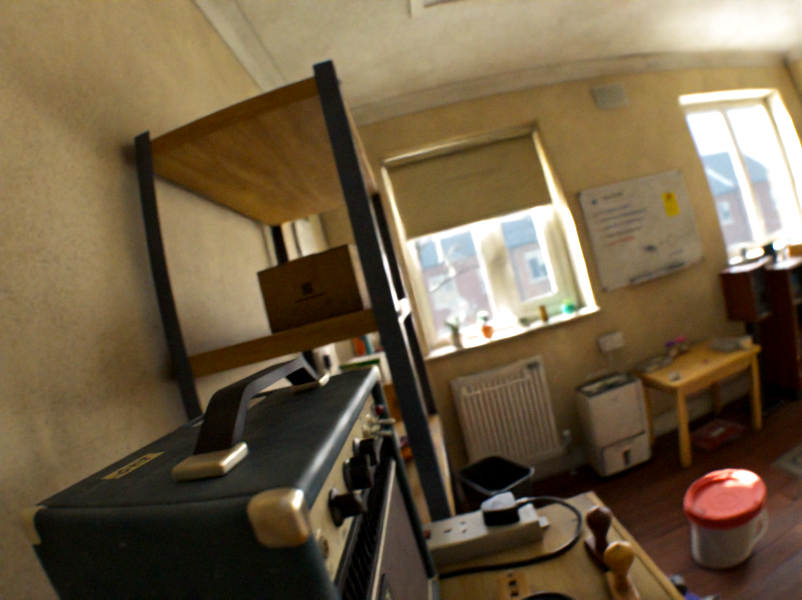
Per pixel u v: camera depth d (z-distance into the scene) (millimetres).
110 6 560
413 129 2309
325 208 1281
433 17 1542
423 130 2307
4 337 307
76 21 462
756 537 969
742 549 965
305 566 132
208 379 735
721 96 2287
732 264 2172
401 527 363
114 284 526
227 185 847
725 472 1207
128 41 630
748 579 873
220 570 133
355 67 1807
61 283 415
